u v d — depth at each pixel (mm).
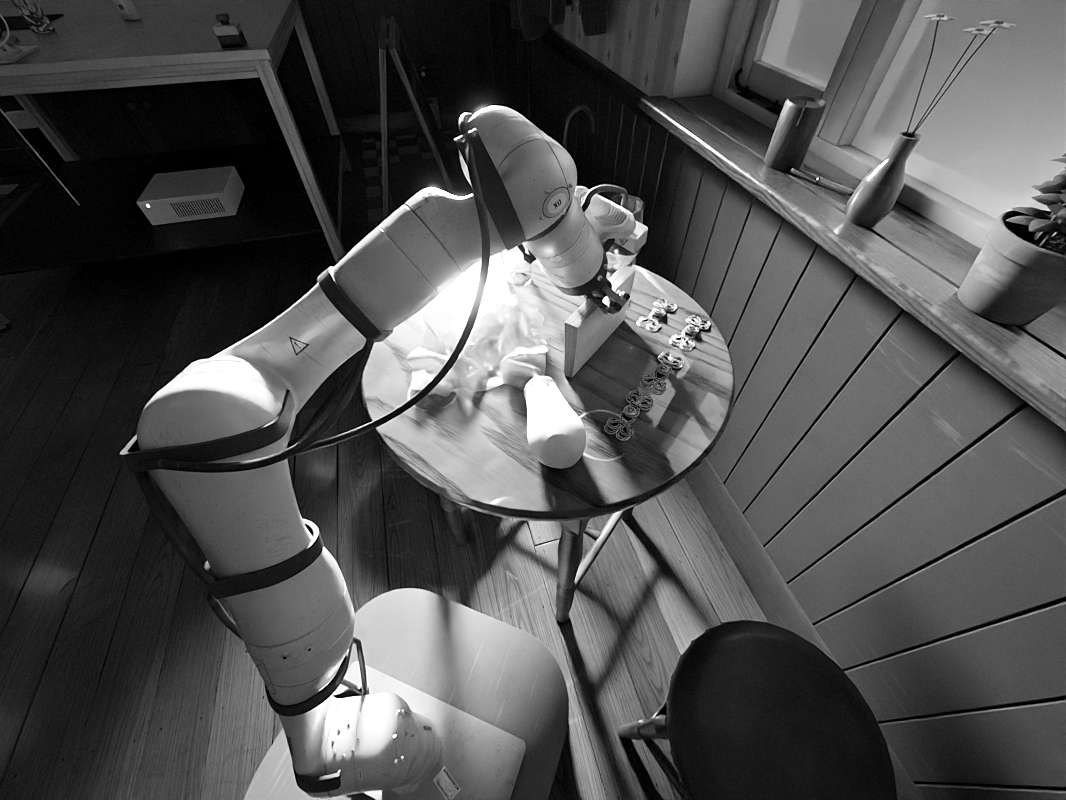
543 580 1209
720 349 736
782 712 643
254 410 314
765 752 613
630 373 699
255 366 358
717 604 1169
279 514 346
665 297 828
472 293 835
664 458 596
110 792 925
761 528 1109
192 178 2061
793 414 914
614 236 505
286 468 341
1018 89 583
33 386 1669
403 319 365
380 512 1337
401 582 1204
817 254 772
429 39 2980
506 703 780
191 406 293
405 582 1204
